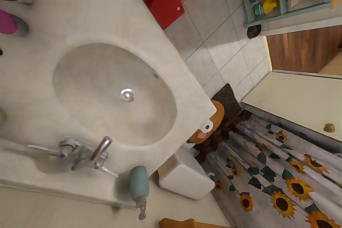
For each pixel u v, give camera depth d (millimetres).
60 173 362
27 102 300
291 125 1509
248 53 1479
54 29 265
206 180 866
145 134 546
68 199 349
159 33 341
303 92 1310
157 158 544
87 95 436
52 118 333
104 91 477
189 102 479
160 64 378
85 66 389
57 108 329
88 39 294
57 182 340
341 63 2099
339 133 972
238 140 1504
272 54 1631
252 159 1366
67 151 336
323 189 964
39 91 300
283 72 1652
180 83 430
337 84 1160
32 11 244
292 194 1045
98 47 337
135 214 475
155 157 537
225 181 1349
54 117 334
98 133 412
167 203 672
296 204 978
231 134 1607
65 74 341
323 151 1052
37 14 248
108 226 375
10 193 276
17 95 288
